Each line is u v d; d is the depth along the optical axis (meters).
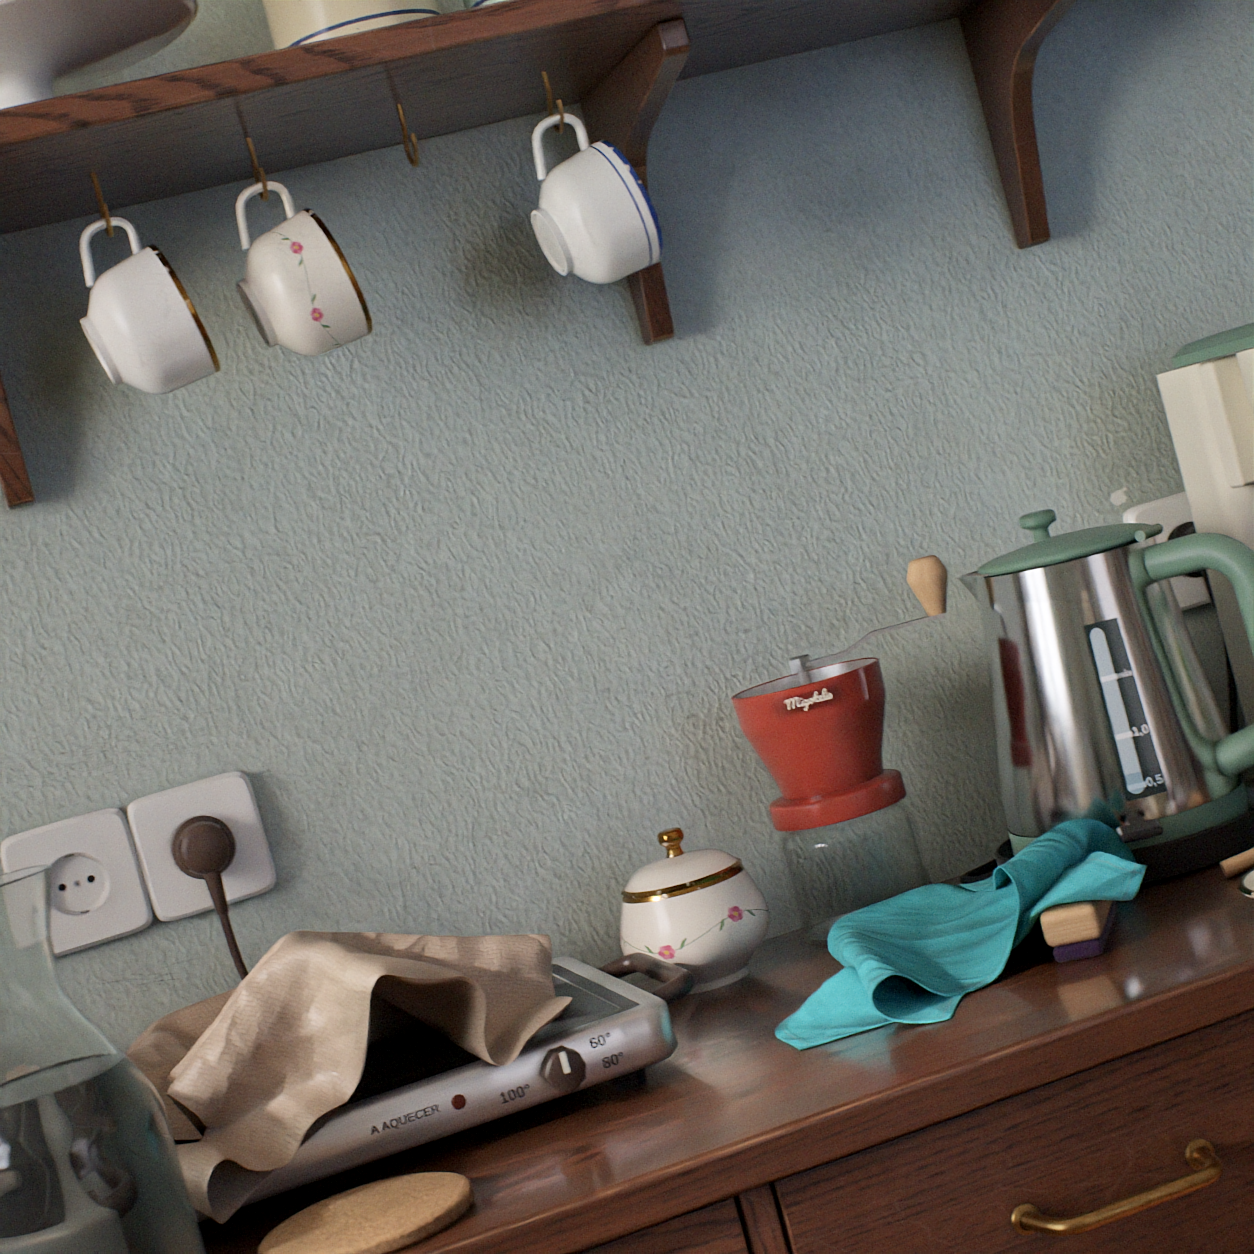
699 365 1.574
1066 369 1.643
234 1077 1.185
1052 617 1.415
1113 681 1.404
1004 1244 1.134
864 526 1.602
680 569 1.568
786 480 1.588
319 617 1.506
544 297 1.548
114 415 1.475
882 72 1.612
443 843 1.523
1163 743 1.404
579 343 1.553
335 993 1.175
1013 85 1.577
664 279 1.537
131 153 1.322
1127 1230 1.150
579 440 1.552
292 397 1.504
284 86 1.261
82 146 1.270
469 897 1.527
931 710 1.611
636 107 1.440
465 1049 1.228
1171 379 1.561
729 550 1.577
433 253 1.530
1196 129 1.672
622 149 1.490
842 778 1.456
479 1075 1.210
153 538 1.480
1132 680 1.405
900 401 1.610
